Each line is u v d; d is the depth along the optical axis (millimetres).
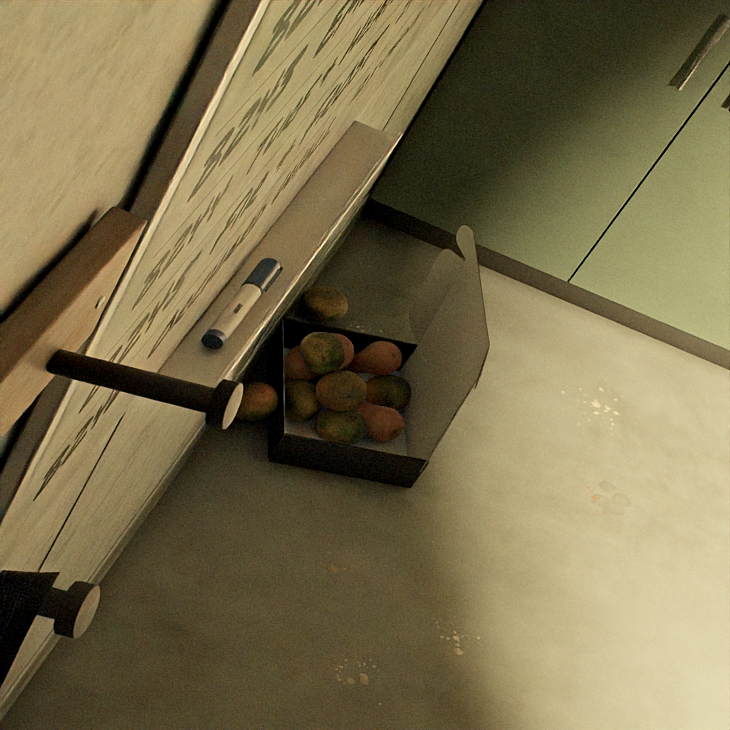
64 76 687
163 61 851
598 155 3550
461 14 2993
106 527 2433
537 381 3648
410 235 3871
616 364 3773
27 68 630
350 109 1766
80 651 2803
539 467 3459
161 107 918
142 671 2812
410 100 3117
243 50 921
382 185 3715
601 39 3398
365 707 2901
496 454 3447
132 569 2954
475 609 3135
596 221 3644
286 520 3145
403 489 3295
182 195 1025
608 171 3567
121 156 896
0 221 733
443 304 3388
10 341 836
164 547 3011
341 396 3249
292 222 1746
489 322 3739
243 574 3023
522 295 3844
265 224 1649
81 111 751
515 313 3790
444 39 2966
